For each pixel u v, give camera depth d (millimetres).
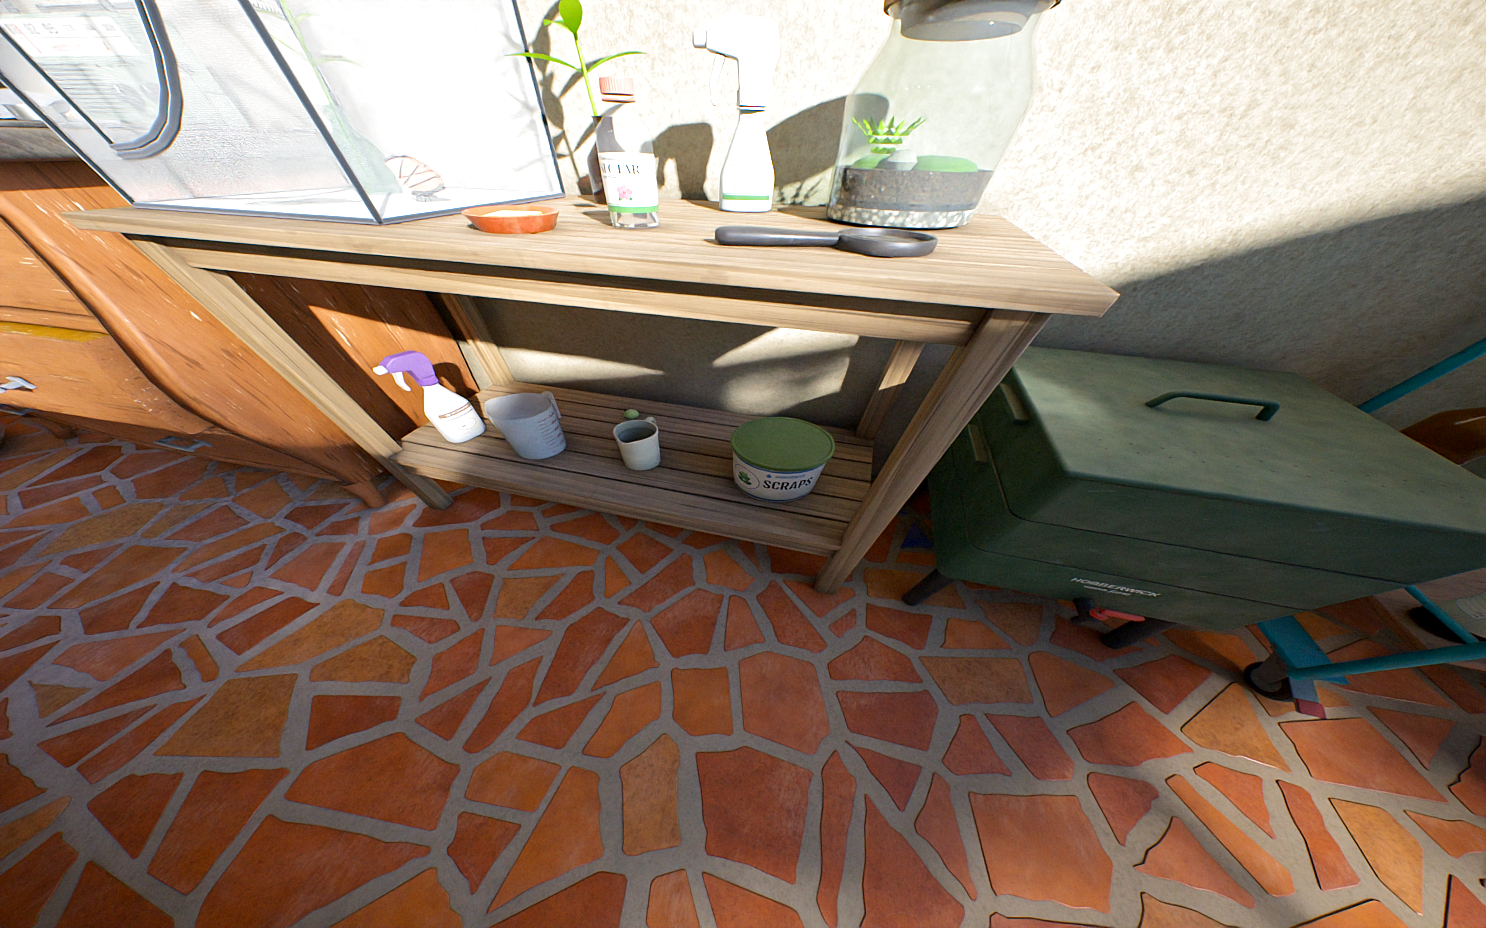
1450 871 519
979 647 740
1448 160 437
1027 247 379
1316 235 508
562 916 475
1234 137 460
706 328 838
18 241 495
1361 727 647
